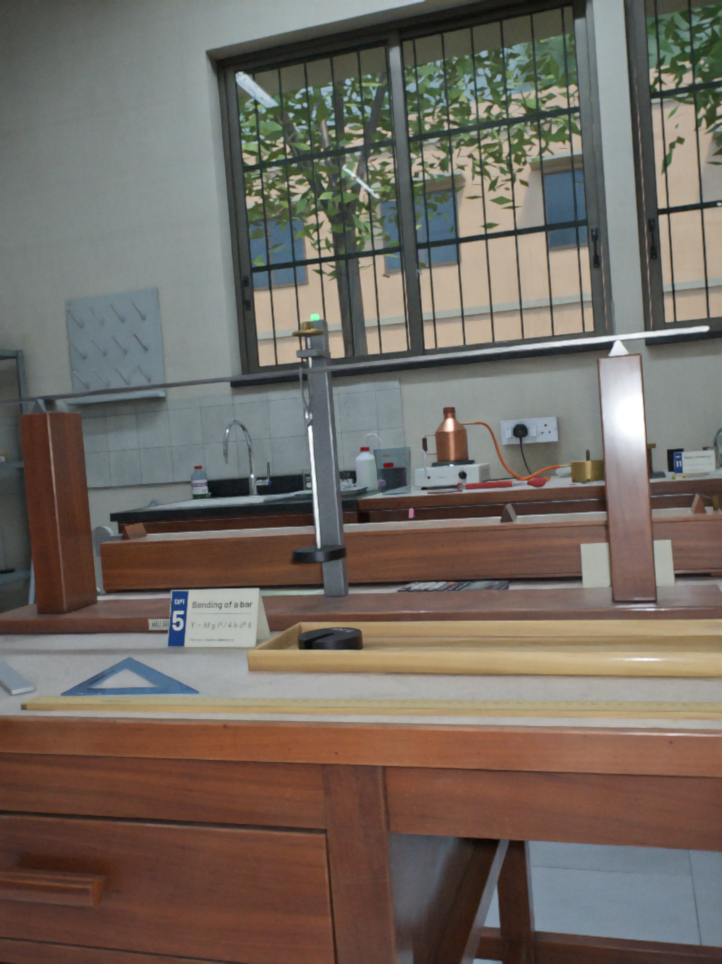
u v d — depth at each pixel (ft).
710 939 5.757
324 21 11.146
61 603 4.139
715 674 2.577
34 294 12.616
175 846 2.686
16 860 2.861
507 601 3.605
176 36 11.745
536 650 2.976
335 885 2.533
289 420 11.574
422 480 9.731
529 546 4.454
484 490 8.930
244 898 2.628
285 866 2.583
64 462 4.194
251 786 2.614
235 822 2.637
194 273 11.871
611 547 3.401
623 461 3.369
